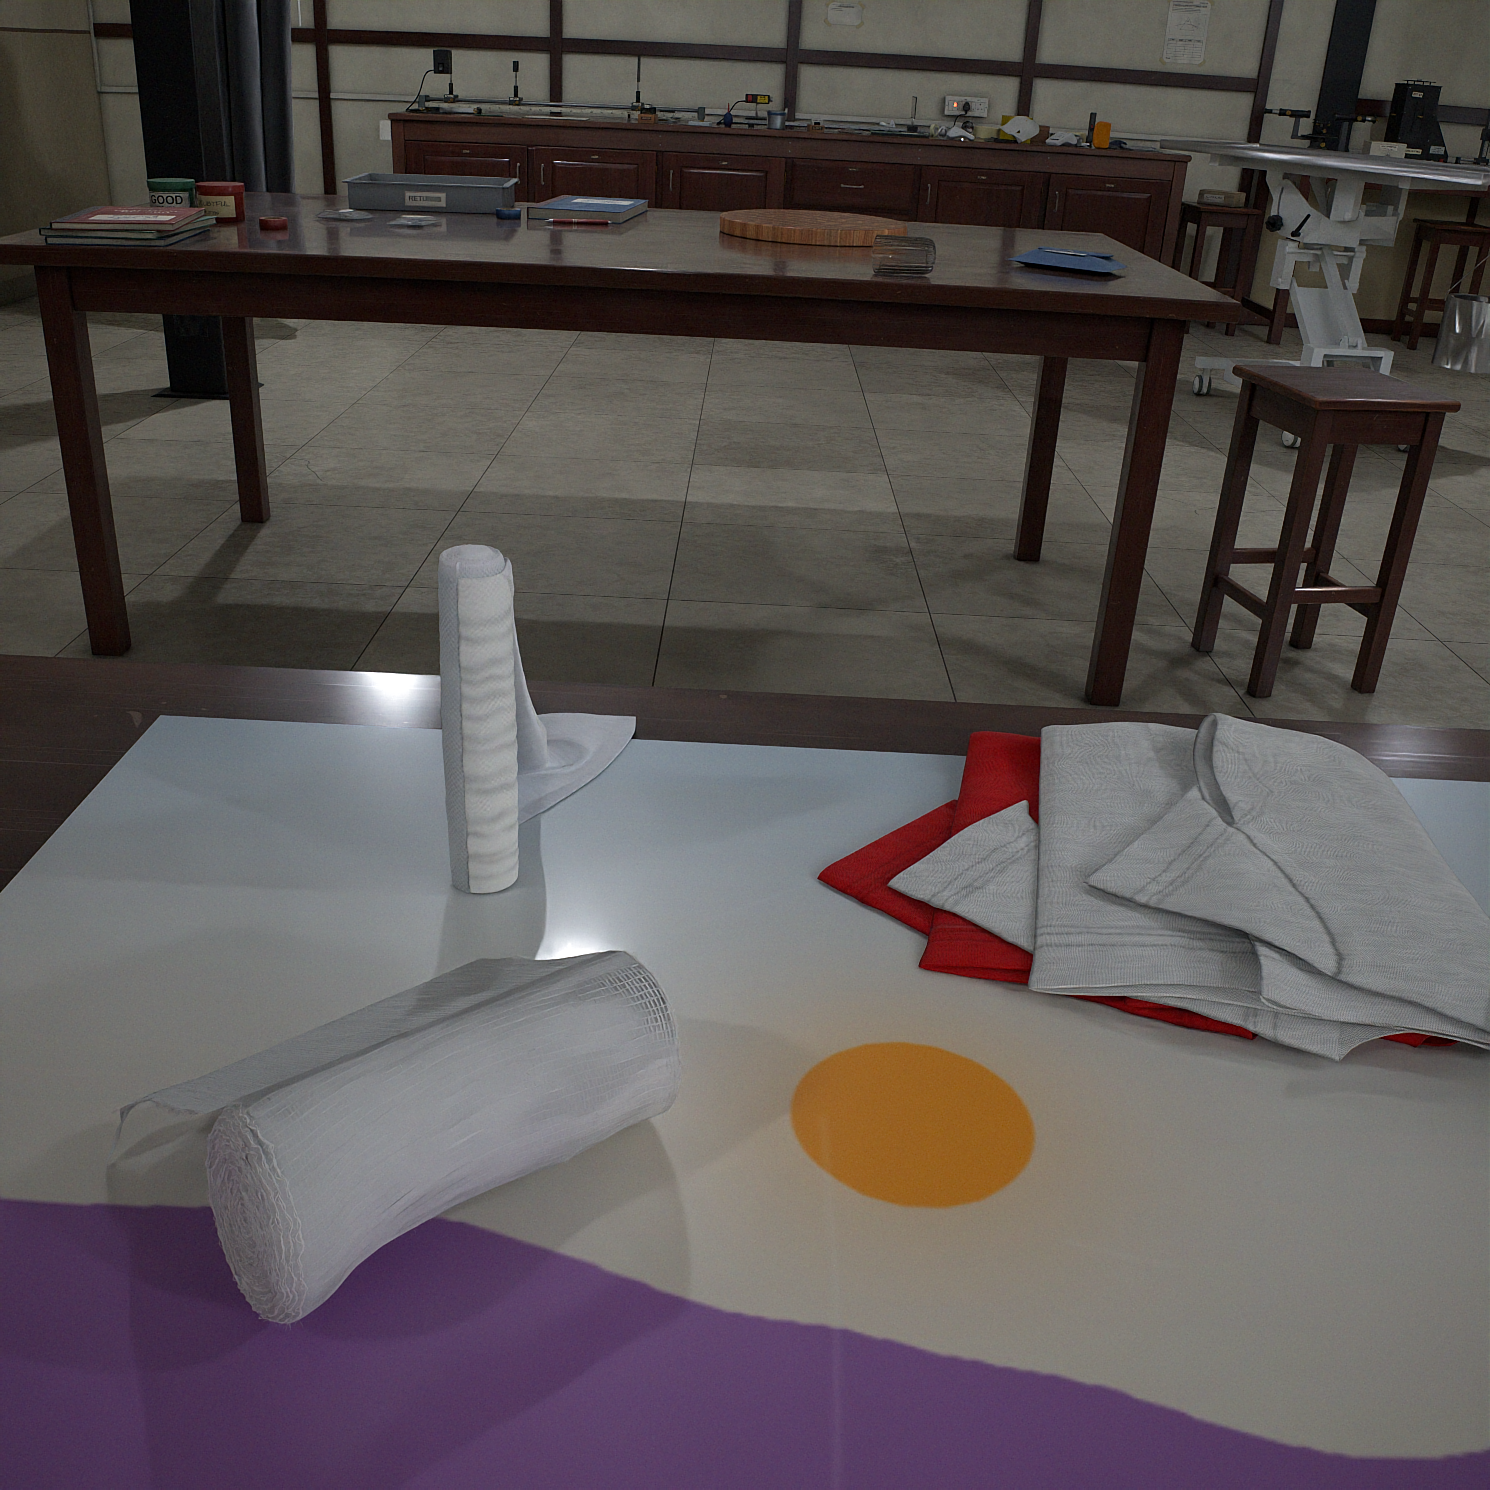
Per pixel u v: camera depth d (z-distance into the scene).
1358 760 0.493
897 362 5.965
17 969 0.378
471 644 0.388
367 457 4.208
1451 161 7.154
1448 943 0.391
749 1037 0.369
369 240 2.577
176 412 4.621
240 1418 0.257
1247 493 4.324
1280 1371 0.278
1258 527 3.992
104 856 0.433
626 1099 0.310
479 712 0.397
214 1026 0.361
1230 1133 0.342
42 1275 0.284
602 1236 0.303
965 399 5.354
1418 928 0.397
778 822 0.474
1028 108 7.090
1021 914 0.415
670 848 0.455
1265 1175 0.329
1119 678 2.765
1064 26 6.942
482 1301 0.286
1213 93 7.060
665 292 2.473
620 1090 0.307
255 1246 0.270
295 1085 0.276
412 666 2.808
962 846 0.449
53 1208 0.301
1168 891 0.414
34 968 0.379
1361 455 4.877
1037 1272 0.300
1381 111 7.054
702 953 0.402
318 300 2.489
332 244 2.505
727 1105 0.344
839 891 0.436
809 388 5.393
